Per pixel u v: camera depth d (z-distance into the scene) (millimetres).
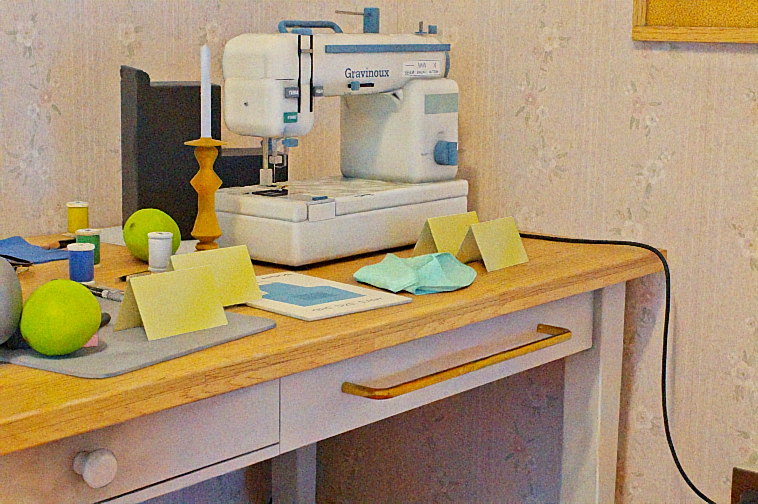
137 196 1837
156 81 1899
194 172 1856
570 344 1804
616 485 1999
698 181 1858
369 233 1751
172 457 1257
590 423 1870
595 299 1839
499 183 2064
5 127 1877
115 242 1851
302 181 1860
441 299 1511
